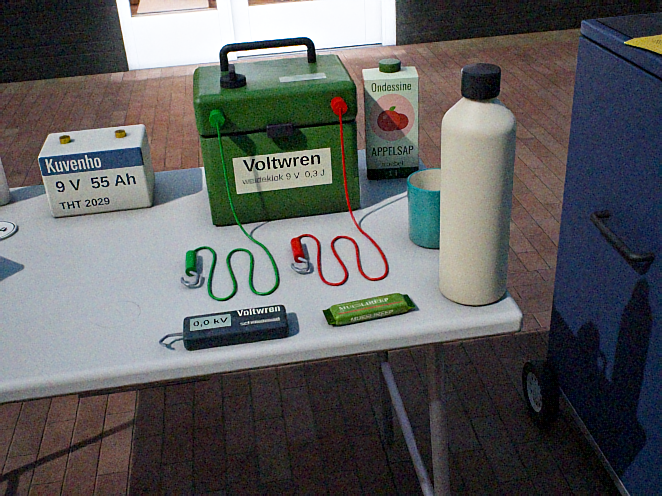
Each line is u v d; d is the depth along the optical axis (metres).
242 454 1.796
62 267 1.143
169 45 4.603
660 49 1.217
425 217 1.105
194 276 1.100
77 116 3.947
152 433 1.874
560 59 4.357
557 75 4.110
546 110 3.660
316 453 1.786
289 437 1.837
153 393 2.005
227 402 1.959
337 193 1.230
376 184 1.336
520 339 2.122
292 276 1.086
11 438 1.885
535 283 2.359
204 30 4.593
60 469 1.786
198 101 1.126
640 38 1.277
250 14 4.621
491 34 4.849
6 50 4.451
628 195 1.335
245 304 1.030
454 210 0.940
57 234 1.236
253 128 1.157
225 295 1.052
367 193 1.307
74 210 1.282
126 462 1.794
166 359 0.937
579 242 1.556
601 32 1.361
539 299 2.283
